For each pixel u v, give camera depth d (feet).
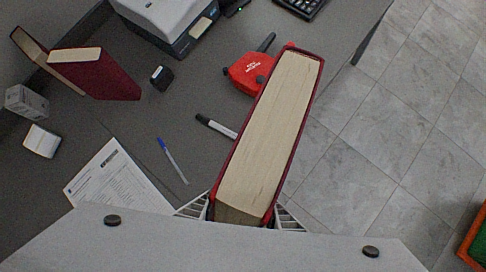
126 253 0.251
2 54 2.070
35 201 2.326
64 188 2.341
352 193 5.036
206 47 2.607
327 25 2.596
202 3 2.299
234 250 0.287
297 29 2.601
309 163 5.227
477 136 5.130
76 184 2.343
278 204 0.607
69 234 0.260
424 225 4.784
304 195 5.085
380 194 4.994
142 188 2.299
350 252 0.306
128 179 2.325
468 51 5.636
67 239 0.251
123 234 0.282
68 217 0.291
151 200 2.270
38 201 2.324
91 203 0.335
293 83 0.725
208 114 2.433
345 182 5.095
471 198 4.829
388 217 4.877
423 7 5.993
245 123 0.637
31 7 2.047
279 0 2.636
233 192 0.568
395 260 0.293
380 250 0.314
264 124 0.654
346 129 5.348
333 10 2.639
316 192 5.084
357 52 5.242
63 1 2.274
